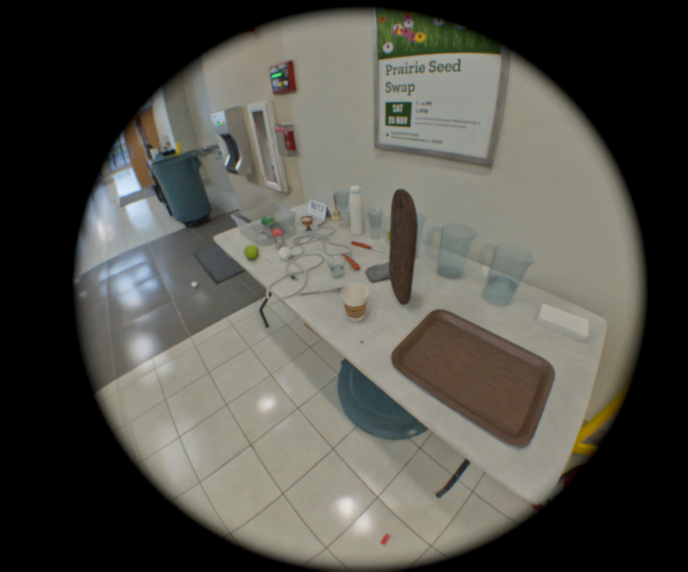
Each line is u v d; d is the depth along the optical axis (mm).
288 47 1297
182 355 1653
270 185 2169
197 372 1545
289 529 906
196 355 1654
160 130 5241
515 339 764
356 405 1316
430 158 1077
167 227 3529
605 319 838
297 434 1243
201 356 1647
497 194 947
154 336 1796
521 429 543
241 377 1517
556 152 728
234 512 945
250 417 1314
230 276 2390
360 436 1229
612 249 728
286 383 1481
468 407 601
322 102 1352
